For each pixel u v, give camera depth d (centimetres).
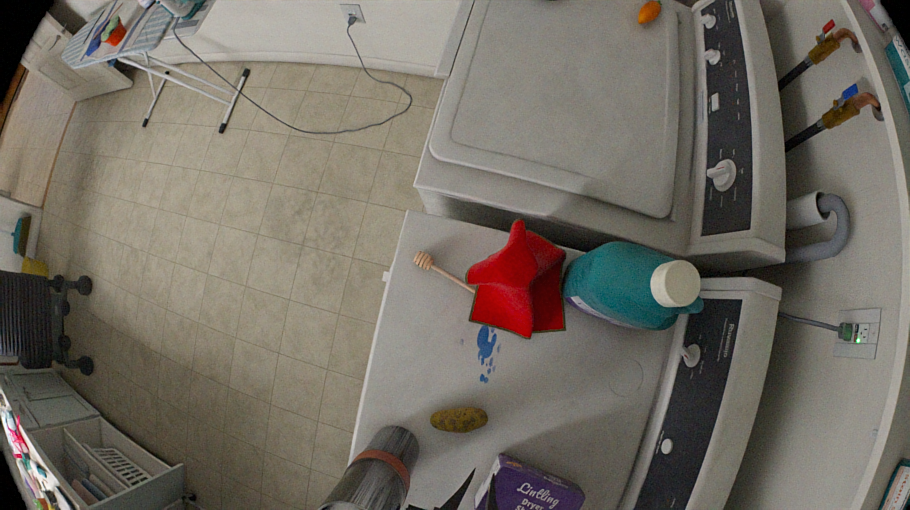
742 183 63.6
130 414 162.8
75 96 168.0
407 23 137.0
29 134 180.0
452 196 80.7
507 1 80.0
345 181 171.2
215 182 171.7
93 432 142.7
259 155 172.5
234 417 163.5
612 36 79.4
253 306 167.3
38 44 69.4
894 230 36.6
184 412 163.4
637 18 79.9
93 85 160.5
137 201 171.6
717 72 72.5
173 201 171.3
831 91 53.7
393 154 172.0
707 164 74.4
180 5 88.0
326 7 130.4
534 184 78.6
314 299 167.5
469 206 84.9
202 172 172.2
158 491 135.3
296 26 145.1
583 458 74.6
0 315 79.4
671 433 67.6
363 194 170.7
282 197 170.9
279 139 173.0
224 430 163.0
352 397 164.5
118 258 169.3
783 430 59.6
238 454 162.1
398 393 75.7
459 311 76.8
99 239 170.2
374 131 172.9
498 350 76.3
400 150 172.1
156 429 162.4
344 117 173.5
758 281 57.9
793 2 60.7
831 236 56.6
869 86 38.8
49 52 90.9
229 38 155.0
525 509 67.0
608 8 80.1
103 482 112.3
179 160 172.9
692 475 58.6
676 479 61.9
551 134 77.4
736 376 57.3
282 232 169.7
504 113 77.8
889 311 36.7
